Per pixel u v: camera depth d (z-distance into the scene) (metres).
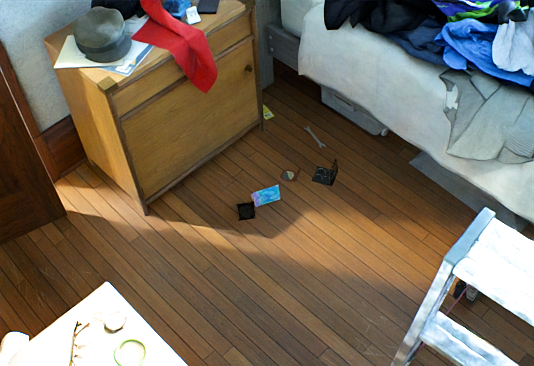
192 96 2.383
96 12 2.156
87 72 2.095
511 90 2.039
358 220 2.512
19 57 2.254
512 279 1.460
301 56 2.531
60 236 2.534
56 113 2.539
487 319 2.205
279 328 2.236
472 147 2.051
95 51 2.102
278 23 2.814
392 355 2.145
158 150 2.417
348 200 2.576
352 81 2.401
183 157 2.554
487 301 2.251
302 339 2.204
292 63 2.771
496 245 1.523
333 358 2.152
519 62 1.994
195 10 2.198
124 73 2.073
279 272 2.382
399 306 2.263
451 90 2.079
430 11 2.230
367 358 2.145
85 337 1.306
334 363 2.140
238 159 2.744
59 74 2.333
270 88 3.015
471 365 1.561
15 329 2.272
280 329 2.234
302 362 2.150
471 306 2.243
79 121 2.503
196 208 2.590
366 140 2.776
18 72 2.288
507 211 2.440
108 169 2.593
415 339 1.637
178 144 2.484
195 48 2.197
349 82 2.418
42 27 2.254
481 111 2.000
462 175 2.207
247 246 2.462
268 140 2.805
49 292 2.370
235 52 2.416
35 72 2.347
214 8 2.261
